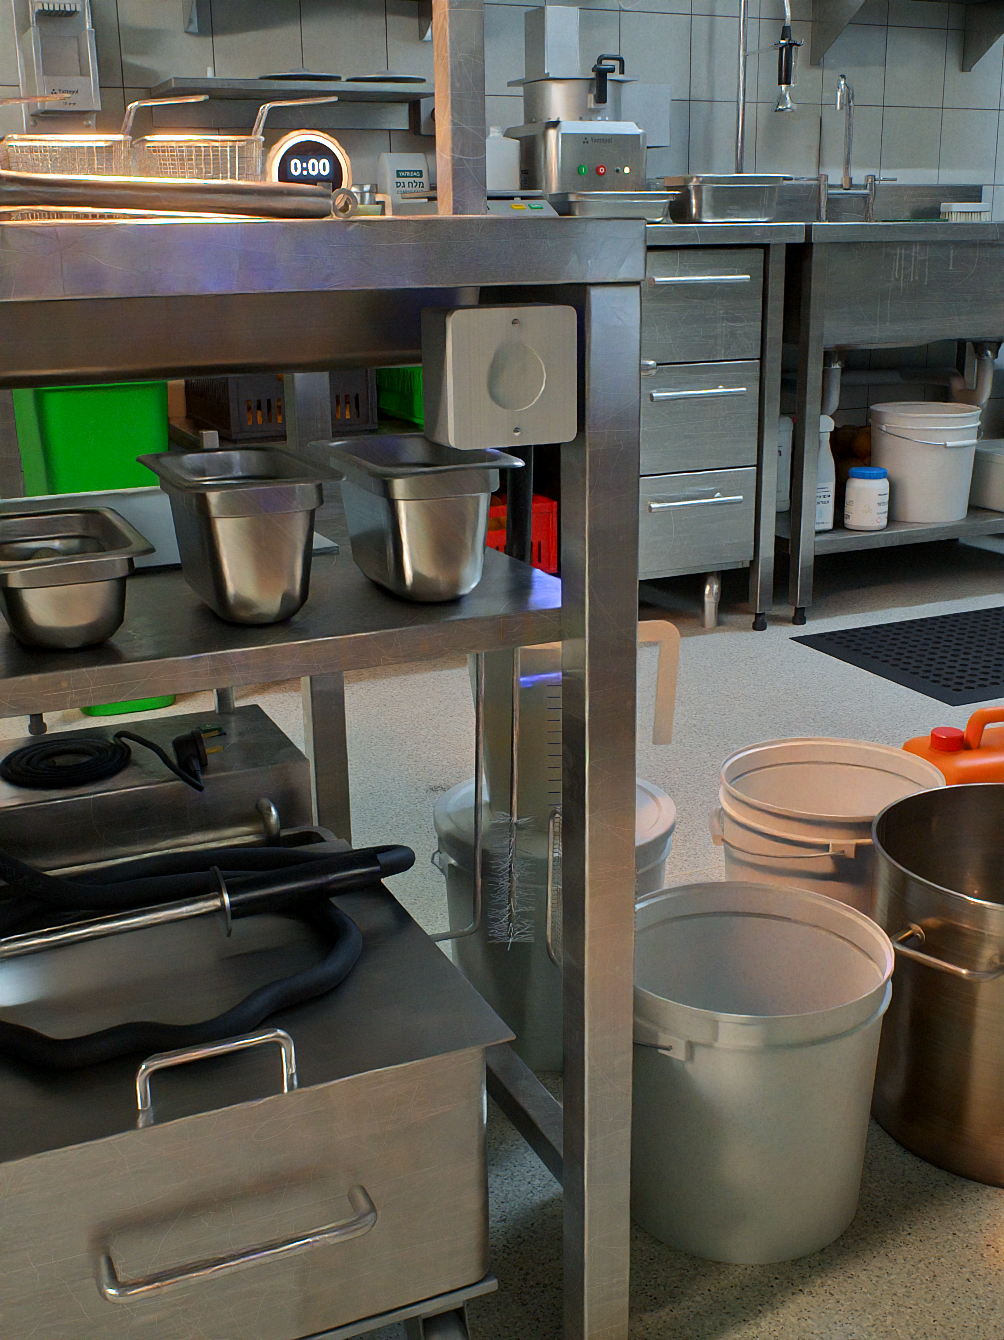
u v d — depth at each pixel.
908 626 3.322
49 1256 0.954
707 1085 1.247
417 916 1.977
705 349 3.091
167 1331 1.006
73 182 0.777
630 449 0.937
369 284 0.837
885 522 3.437
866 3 3.756
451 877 1.592
